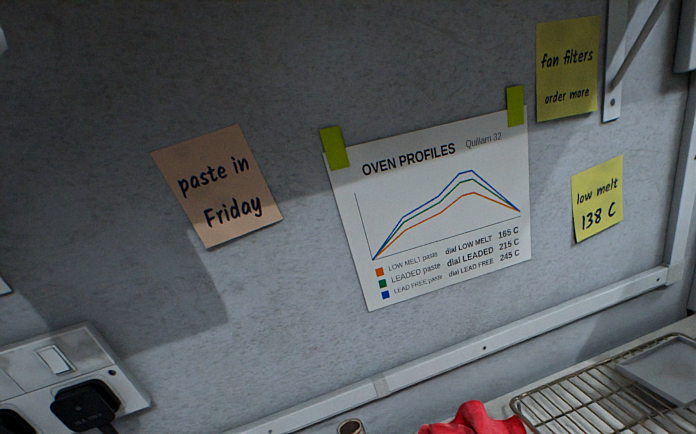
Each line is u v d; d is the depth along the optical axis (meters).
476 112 0.404
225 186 0.358
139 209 0.345
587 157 0.472
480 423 0.482
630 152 0.489
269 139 0.353
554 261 0.528
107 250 0.351
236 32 0.313
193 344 0.415
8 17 0.270
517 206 0.468
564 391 0.572
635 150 0.490
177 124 0.327
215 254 0.382
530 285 0.533
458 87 0.387
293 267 0.413
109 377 0.388
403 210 0.424
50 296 0.352
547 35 0.392
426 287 0.478
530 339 0.581
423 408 0.572
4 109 0.289
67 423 0.371
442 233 0.452
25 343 0.352
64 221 0.331
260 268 0.403
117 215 0.342
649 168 0.511
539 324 0.553
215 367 0.435
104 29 0.288
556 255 0.525
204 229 0.366
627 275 0.588
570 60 0.411
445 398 0.578
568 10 0.389
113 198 0.335
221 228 0.370
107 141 0.317
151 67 0.305
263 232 0.388
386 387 0.511
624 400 0.483
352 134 0.374
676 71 0.453
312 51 0.335
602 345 0.644
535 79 0.408
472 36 0.370
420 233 0.442
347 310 0.458
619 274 0.581
